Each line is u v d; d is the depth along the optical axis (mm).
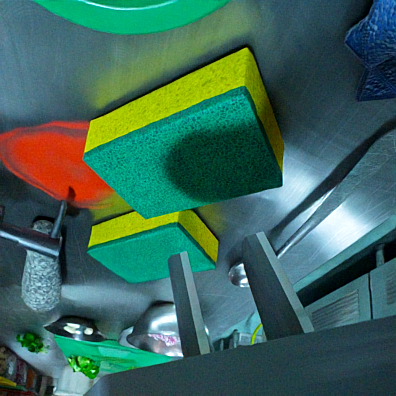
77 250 390
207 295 456
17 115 224
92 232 328
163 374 97
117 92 198
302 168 231
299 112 193
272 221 289
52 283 401
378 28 134
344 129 199
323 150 215
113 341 771
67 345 831
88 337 719
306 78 175
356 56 152
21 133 238
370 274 1646
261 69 174
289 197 259
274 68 173
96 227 327
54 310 623
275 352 92
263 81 180
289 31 157
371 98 176
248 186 208
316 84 177
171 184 217
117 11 99
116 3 98
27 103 214
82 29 169
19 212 333
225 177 204
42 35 174
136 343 548
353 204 256
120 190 230
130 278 358
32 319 705
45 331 789
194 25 160
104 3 98
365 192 243
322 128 201
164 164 200
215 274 396
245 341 3327
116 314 592
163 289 459
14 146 250
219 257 358
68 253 400
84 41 174
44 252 280
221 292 440
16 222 352
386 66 158
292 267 355
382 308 1534
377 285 1589
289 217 281
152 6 97
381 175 226
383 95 174
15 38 178
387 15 130
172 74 183
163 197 231
